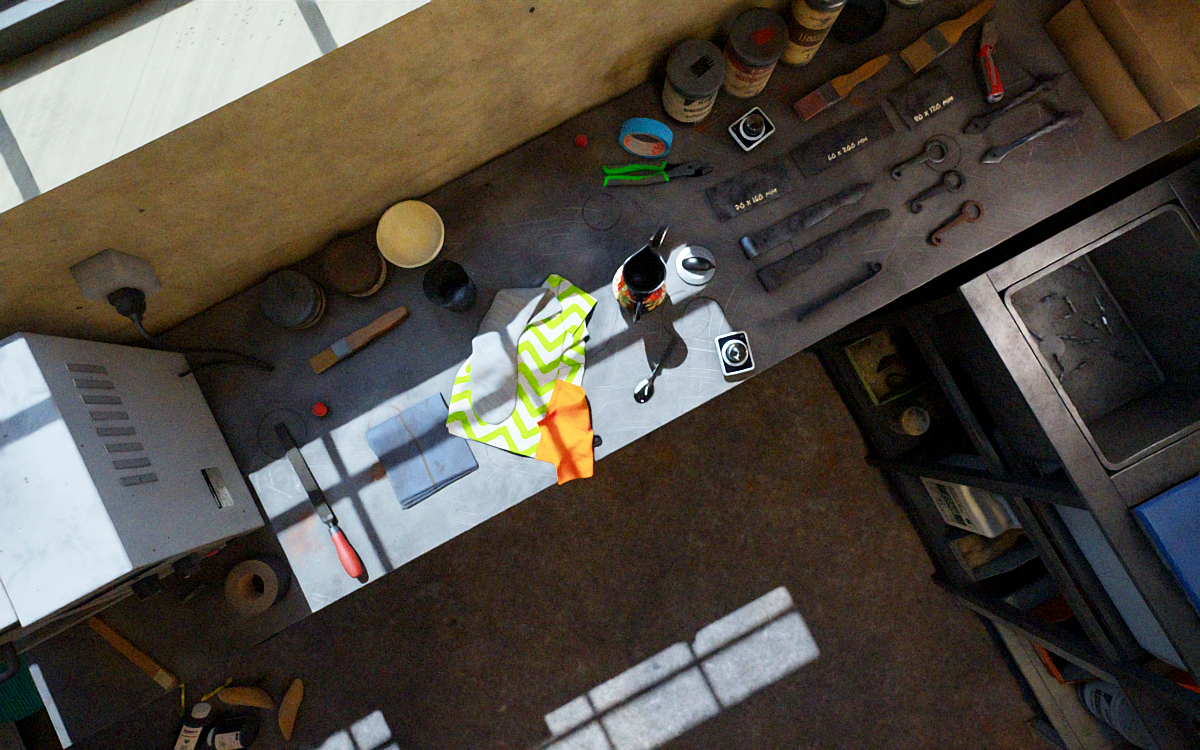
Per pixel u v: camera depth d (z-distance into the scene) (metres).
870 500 1.897
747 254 1.026
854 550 1.886
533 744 1.843
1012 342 1.051
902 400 1.762
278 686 1.859
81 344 0.814
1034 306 1.266
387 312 1.023
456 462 1.010
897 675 1.856
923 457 1.749
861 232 1.042
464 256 1.045
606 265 1.043
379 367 1.031
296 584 1.003
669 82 0.958
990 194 1.051
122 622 0.999
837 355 1.773
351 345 1.018
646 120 0.964
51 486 0.720
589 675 1.859
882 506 1.896
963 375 1.699
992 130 1.060
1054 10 1.076
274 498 1.014
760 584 1.878
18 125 0.650
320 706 1.854
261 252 0.973
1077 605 1.236
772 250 1.044
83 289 0.772
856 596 1.875
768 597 1.875
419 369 1.030
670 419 1.022
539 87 0.932
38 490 0.719
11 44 0.639
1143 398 1.229
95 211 0.706
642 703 1.852
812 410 1.920
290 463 1.019
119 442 0.789
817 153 1.053
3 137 0.649
